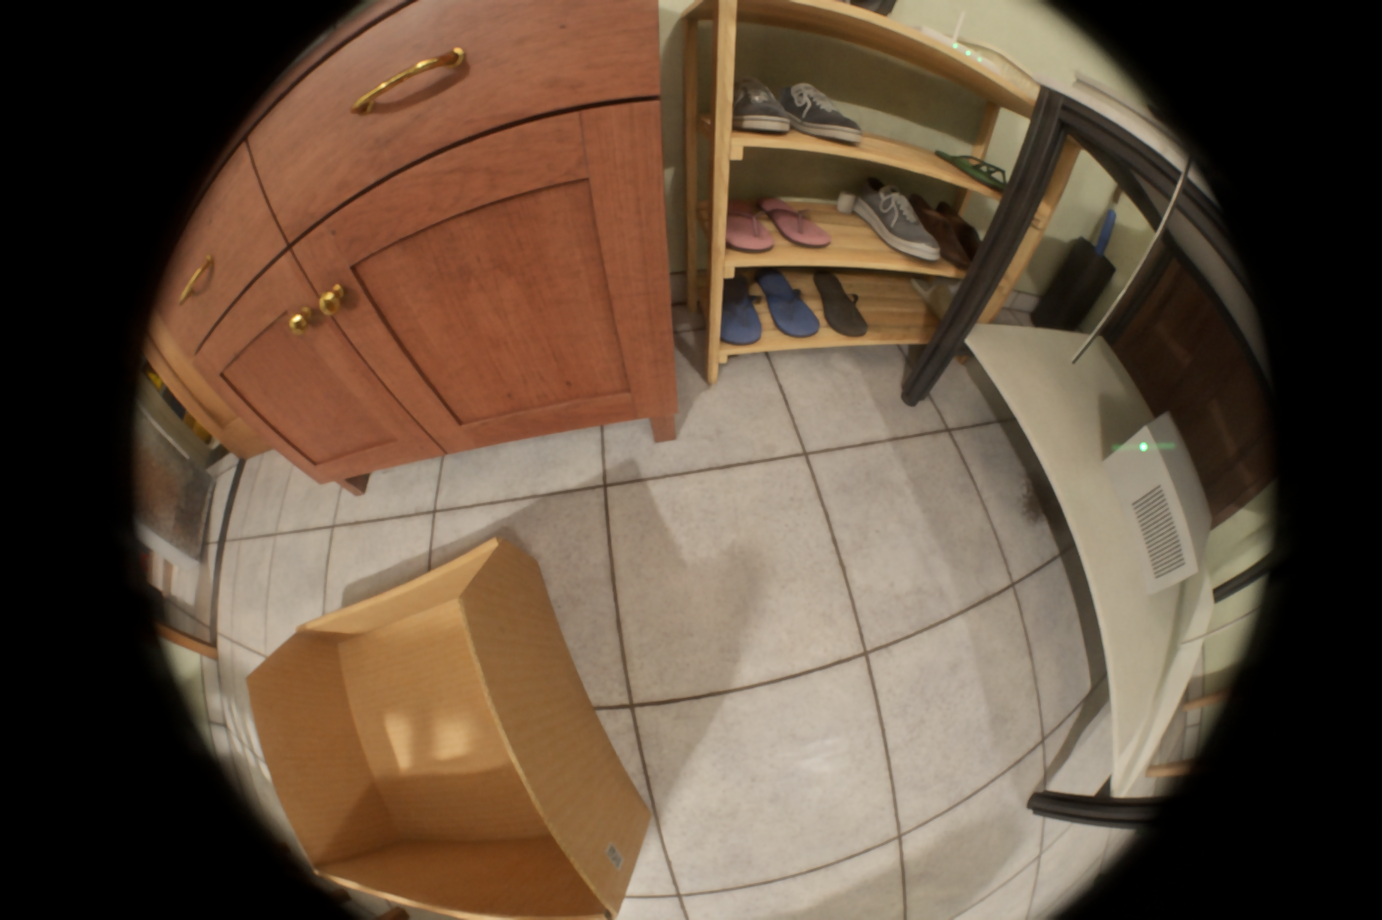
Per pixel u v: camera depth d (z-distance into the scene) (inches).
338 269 8.75
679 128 20.75
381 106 4.27
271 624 16.83
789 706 19.42
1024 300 41.03
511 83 6.01
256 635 15.34
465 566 18.40
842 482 27.24
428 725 16.65
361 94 3.27
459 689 18.54
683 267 33.37
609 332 17.45
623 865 8.69
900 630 21.57
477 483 26.67
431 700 17.71
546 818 7.63
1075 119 5.01
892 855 12.58
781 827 14.98
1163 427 12.93
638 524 25.46
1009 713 17.17
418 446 20.65
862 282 34.92
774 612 22.54
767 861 13.51
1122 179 7.19
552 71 6.12
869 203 25.02
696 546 24.75
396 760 14.36
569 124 8.12
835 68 15.90
